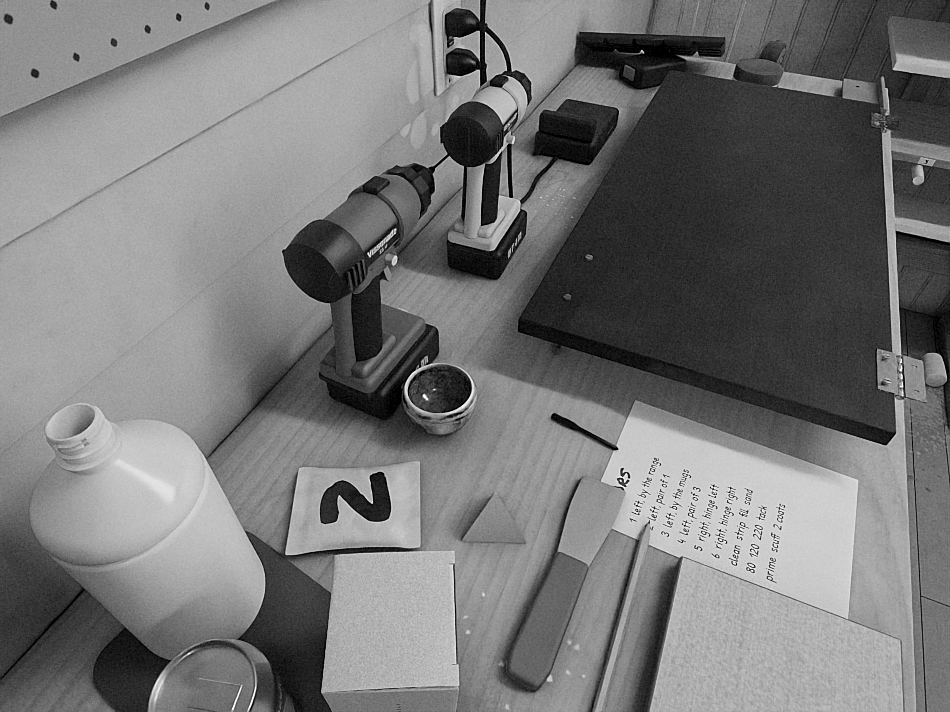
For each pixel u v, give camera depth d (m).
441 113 0.794
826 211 0.745
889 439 0.510
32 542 0.425
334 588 0.359
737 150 0.857
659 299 0.625
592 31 1.321
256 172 0.517
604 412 0.607
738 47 1.778
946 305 1.999
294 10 0.499
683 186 0.786
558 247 0.807
